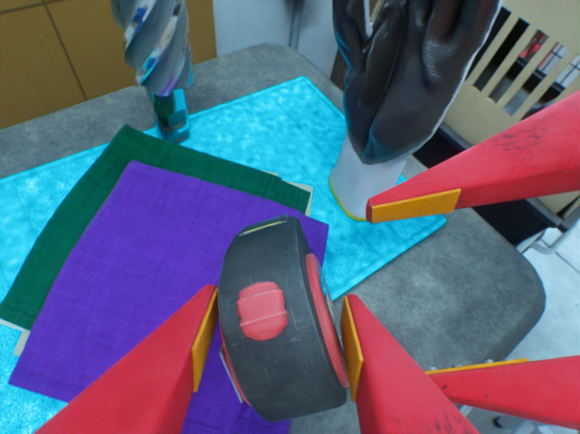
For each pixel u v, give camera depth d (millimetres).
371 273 313
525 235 518
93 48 571
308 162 363
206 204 303
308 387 122
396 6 223
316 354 118
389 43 236
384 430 86
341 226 330
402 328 293
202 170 323
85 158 331
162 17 247
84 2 522
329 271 306
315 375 120
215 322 138
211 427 240
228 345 121
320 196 344
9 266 274
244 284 127
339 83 1049
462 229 351
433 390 98
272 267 128
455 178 152
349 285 302
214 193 306
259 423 245
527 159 149
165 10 245
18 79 537
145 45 262
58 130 348
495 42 425
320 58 977
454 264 330
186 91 397
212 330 133
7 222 291
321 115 399
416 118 228
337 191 338
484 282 325
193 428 238
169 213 294
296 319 118
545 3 376
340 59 999
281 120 388
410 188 155
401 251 325
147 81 290
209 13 650
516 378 115
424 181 155
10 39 499
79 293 254
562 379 112
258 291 120
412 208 158
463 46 193
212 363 248
